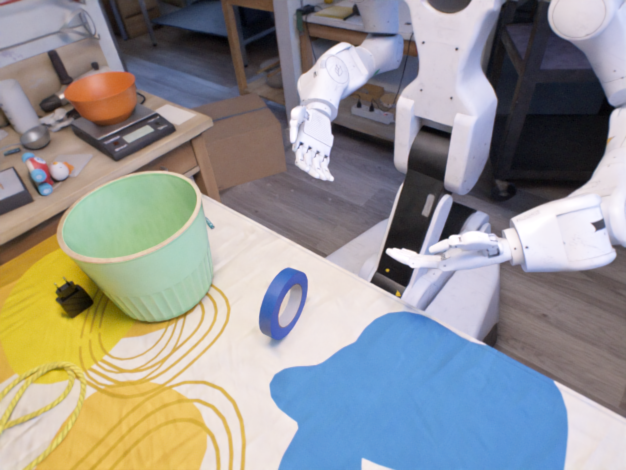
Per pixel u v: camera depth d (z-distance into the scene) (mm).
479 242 555
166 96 3354
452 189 1056
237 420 644
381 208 2158
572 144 2107
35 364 744
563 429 600
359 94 2569
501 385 653
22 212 1012
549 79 1671
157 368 720
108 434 643
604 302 1646
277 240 930
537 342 1542
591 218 551
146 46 4270
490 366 677
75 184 1083
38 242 1072
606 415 609
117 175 1130
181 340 758
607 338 1533
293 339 742
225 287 841
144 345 756
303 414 643
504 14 1995
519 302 1675
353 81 891
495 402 635
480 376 666
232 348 738
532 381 654
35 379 719
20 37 1314
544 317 1617
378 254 1234
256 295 820
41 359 750
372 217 2112
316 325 759
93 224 773
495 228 1990
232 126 2294
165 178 793
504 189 2064
